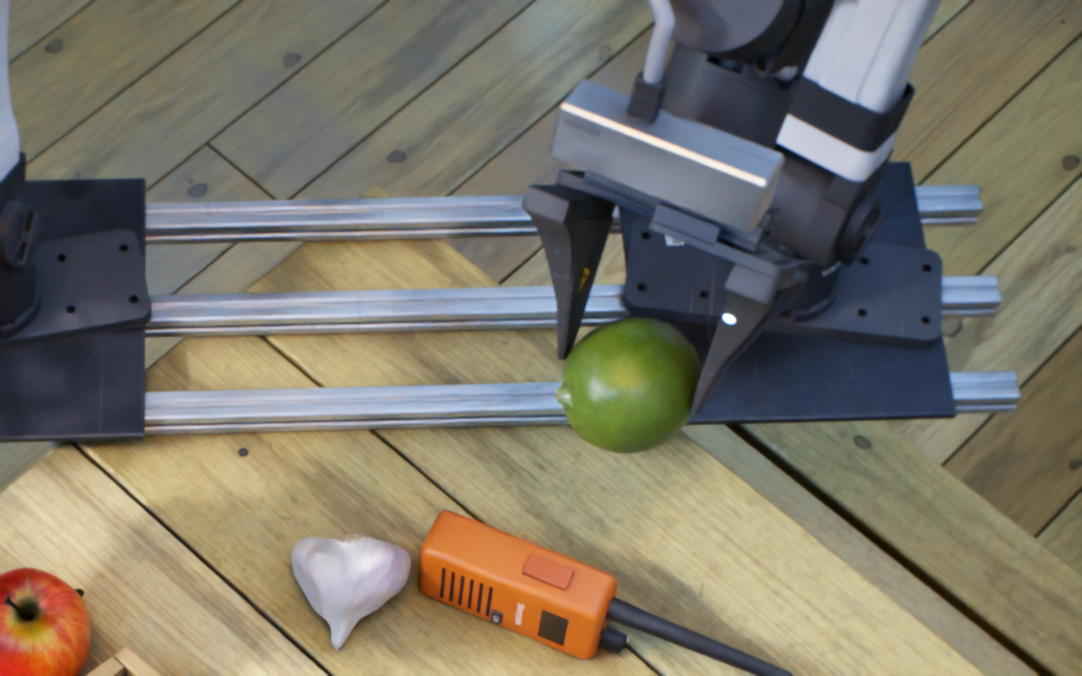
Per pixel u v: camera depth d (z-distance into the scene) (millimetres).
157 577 1312
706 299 1362
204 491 1339
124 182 1407
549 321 1388
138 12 2477
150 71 2441
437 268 1414
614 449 1024
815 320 1356
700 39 850
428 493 1341
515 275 2327
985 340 2299
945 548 1673
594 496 1341
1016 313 2315
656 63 842
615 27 2478
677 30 852
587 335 1024
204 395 1345
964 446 2242
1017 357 2291
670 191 867
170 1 2485
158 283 2315
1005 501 2214
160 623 1299
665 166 860
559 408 1346
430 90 2435
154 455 1350
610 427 1010
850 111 1198
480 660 1291
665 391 1005
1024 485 2223
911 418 1342
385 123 2414
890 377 1351
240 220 1403
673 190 866
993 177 2393
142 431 1326
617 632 1283
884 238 1397
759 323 1002
